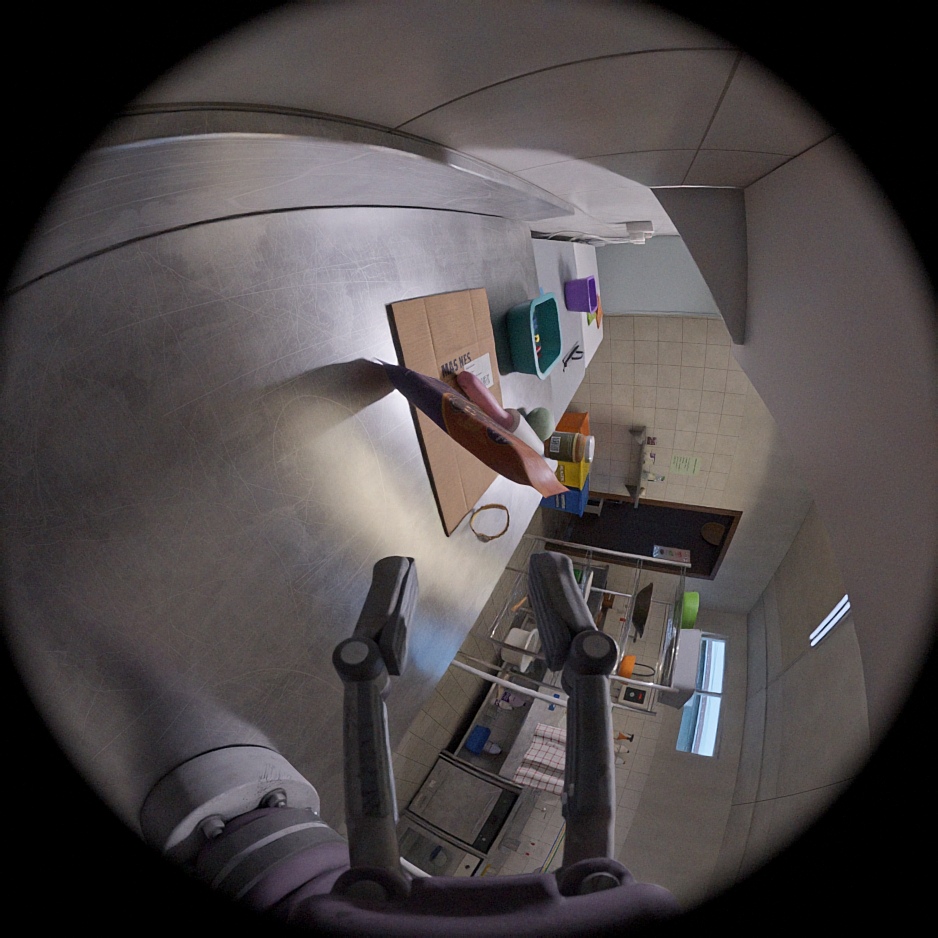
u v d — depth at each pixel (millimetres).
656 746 2388
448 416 250
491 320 483
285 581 234
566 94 115
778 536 2515
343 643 70
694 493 2830
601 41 63
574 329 1153
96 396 108
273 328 203
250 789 143
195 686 159
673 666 1263
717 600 3352
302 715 244
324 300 236
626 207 536
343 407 272
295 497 240
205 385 167
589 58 77
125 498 128
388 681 72
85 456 105
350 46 57
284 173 126
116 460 122
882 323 91
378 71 78
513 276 535
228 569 191
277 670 224
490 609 2958
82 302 88
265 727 206
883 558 90
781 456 2162
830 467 164
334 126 108
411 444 358
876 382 105
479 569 544
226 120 66
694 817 1607
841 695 1005
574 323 1148
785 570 2474
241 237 163
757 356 344
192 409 162
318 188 168
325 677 271
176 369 149
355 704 56
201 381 164
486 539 465
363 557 311
